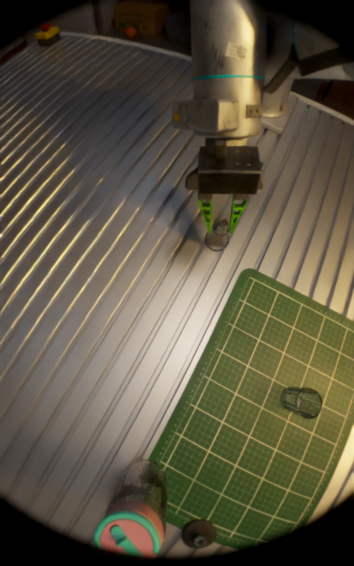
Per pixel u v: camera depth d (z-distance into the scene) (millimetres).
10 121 624
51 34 750
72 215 516
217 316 446
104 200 530
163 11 1459
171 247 492
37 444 376
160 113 637
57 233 500
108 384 404
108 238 498
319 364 415
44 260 479
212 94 287
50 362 413
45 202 527
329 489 343
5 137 602
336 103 1737
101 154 576
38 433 373
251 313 446
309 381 405
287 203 534
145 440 385
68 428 378
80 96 657
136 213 523
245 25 235
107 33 1617
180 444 371
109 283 466
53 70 712
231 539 316
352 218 527
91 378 406
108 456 368
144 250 489
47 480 347
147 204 527
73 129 607
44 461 358
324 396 396
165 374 411
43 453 362
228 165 251
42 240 494
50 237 497
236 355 420
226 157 258
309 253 492
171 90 666
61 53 759
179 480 352
